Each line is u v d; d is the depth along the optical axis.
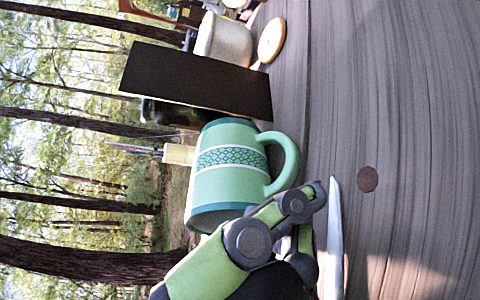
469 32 0.079
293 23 0.251
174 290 0.077
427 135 0.104
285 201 0.109
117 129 7.098
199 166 0.219
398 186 0.117
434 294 0.081
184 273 0.081
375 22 0.142
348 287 0.134
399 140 0.120
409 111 0.115
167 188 9.472
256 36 0.356
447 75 0.094
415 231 0.102
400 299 0.098
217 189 0.192
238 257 0.089
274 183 0.198
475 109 0.079
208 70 0.258
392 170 0.122
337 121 0.172
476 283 0.063
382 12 0.135
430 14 0.101
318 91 0.198
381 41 0.137
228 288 0.078
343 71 0.170
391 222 0.117
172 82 0.233
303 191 0.120
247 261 0.090
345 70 0.168
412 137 0.112
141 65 0.226
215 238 0.095
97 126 6.837
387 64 0.132
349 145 0.157
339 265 0.139
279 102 0.261
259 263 0.091
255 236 0.094
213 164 0.210
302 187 0.125
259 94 0.274
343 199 0.155
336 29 0.181
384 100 0.133
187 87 0.238
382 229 0.121
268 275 0.085
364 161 0.143
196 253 0.090
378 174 0.131
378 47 0.139
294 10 0.252
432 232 0.093
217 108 0.243
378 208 0.127
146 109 0.275
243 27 0.335
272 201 0.117
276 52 0.270
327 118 0.183
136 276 3.475
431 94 0.103
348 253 0.141
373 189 0.132
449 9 0.088
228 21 0.325
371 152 0.139
